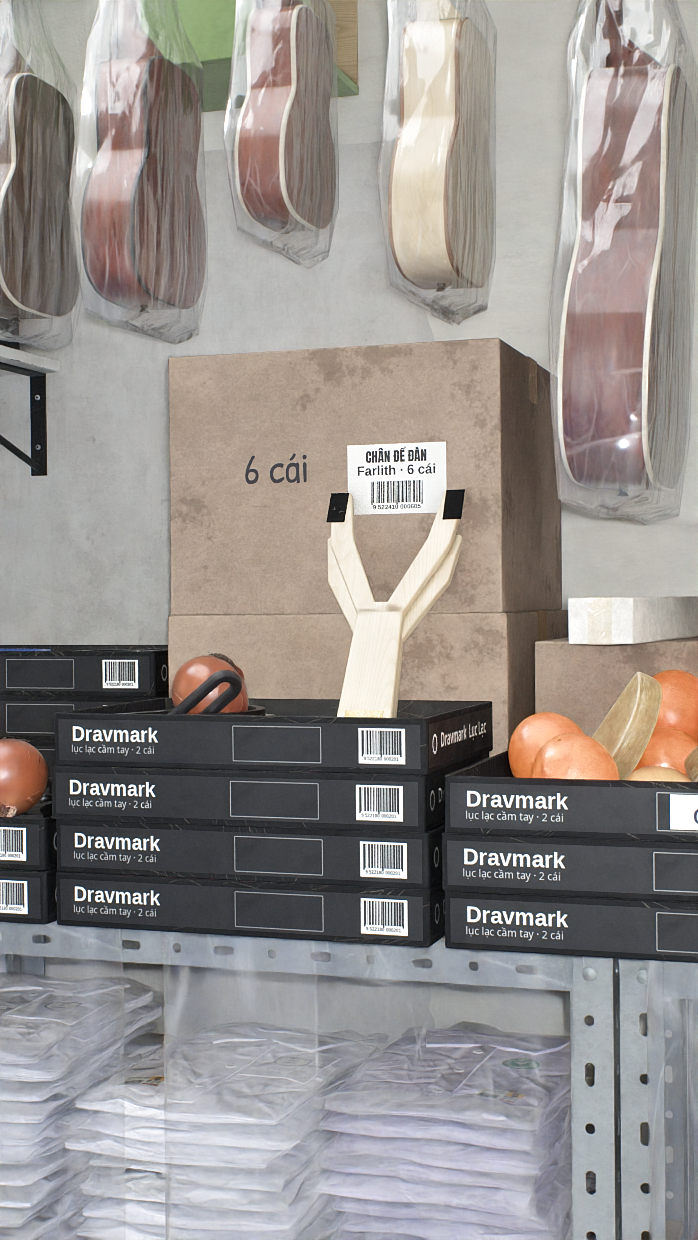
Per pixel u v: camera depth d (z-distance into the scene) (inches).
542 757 58.13
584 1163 60.63
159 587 89.87
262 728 60.85
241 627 72.04
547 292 82.84
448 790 58.60
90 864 63.27
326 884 60.16
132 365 90.18
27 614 92.47
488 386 68.57
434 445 69.31
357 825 59.68
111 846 62.96
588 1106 60.55
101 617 91.01
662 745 61.32
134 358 90.13
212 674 64.41
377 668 65.60
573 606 63.50
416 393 69.53
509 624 68.73
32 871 63.95
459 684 68.96
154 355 89.75
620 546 81.87
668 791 56.14
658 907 56.31
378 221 85.59
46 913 63.82
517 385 71.75
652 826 56.33
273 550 71.61
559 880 57.37
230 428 72.14
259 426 71.73
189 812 61.79
